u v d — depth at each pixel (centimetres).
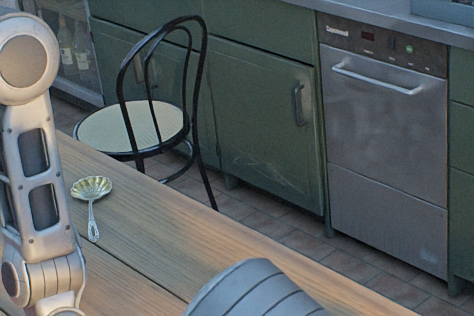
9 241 108.2
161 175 387.2
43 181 104.4
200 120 361.5
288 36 306.8
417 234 299.5
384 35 275.5
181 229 167.2
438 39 256.2
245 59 325.6
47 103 102.5
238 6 319.9
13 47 96.6
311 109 309.9
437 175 282.3
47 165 106.9
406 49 270.4
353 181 312.6
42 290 107.5
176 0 345.5
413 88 275.3
